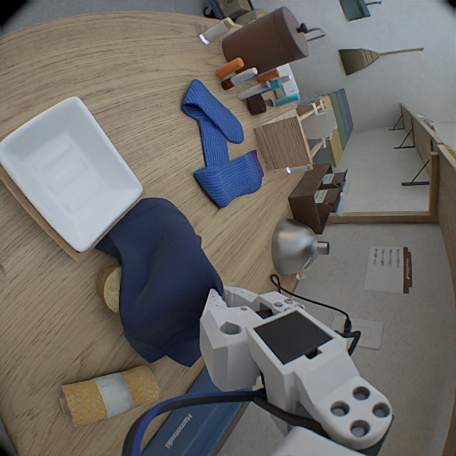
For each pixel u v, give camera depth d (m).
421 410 0.231
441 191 0.460
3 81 0.102
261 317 0.136
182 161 0.291
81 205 0.171
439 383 0.249
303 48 0.307
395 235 0.607
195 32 0.286
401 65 1.200
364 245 0.636
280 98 0.506
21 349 0.133
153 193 0.258
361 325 0.430
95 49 0.172
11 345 0.126
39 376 0.142
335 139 1.093
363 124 1.730
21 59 0.109
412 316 0.388
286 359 0.074
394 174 0.910
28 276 0.148
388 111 1.523
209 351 0.111
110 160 0.174
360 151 1.325
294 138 0.393
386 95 1.445
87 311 0.194
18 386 0.121
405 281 0.466
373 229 0.675
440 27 0.750
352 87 1.567
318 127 0.462
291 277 0.577
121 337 0.222
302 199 0.526
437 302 0.377
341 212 0.525
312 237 0.482
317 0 1.156
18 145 0.111
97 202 0.184
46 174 0.145
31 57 0.117
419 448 0.177
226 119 0.346
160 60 0.244
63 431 0.144
